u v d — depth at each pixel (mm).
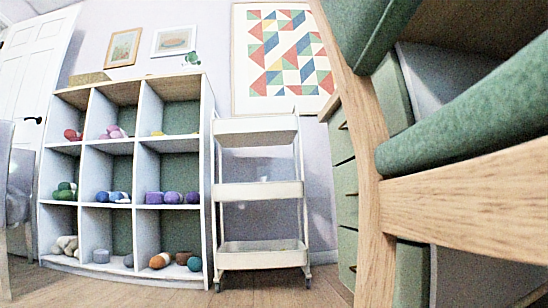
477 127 96
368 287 211
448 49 413
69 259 1036
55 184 1215
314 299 831
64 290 746
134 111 1529
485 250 86
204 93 1212
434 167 161
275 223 1396
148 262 1123
